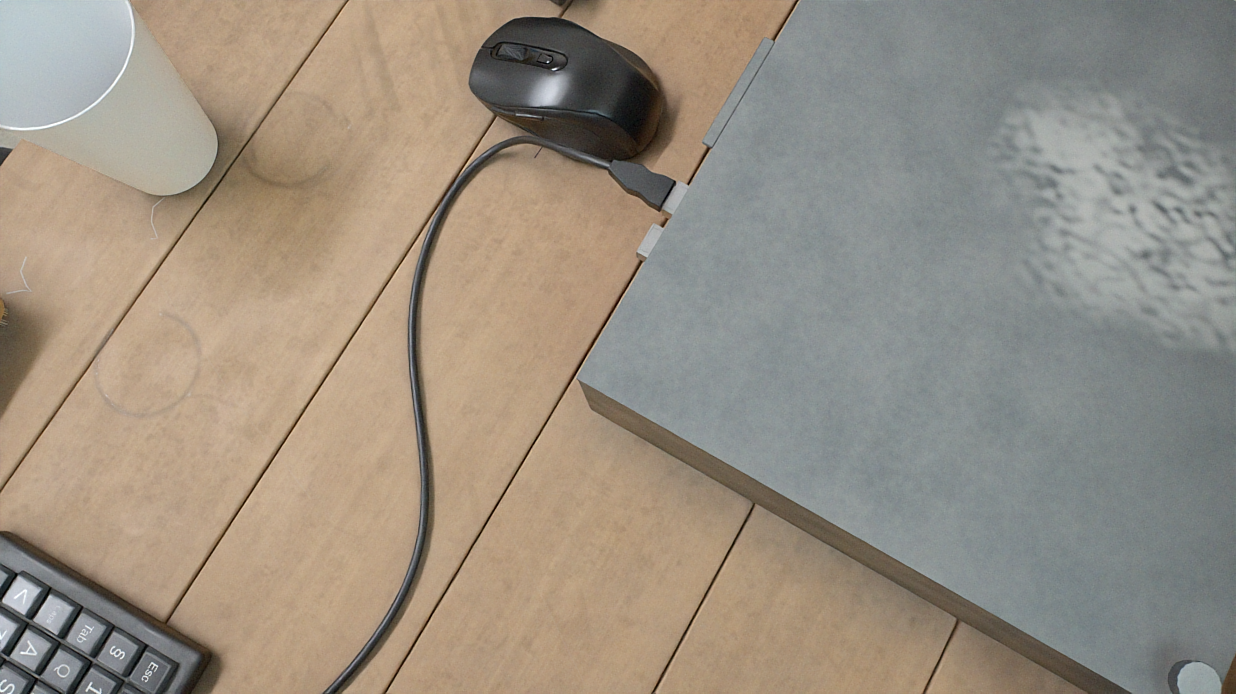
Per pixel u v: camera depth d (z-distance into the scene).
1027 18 0.424
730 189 0.408
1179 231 0.399
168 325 0.499
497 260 0.503
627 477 0.476
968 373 0.388
